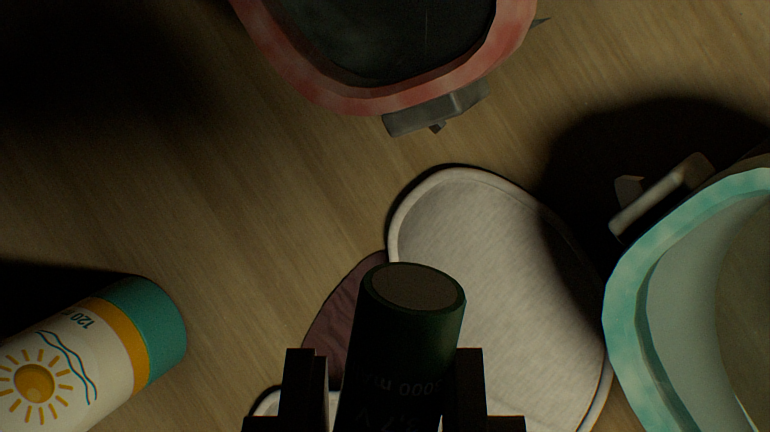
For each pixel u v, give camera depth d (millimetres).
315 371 284
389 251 523
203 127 560
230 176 561
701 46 434
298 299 565
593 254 477
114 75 576
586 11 451
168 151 575
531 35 465
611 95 457
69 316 583
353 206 532
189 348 611
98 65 579
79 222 620
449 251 502
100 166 600
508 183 486
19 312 666
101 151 596
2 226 650
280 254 562
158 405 636
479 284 498
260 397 598
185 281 597
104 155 596
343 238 541
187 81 555
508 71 475
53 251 637
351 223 536
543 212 481
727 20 427
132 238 605
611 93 457
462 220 496
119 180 597
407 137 507
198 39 544
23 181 631
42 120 609
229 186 563
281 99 533
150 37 558
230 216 569
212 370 608
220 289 587
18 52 602
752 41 425
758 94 430
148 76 566
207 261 586
